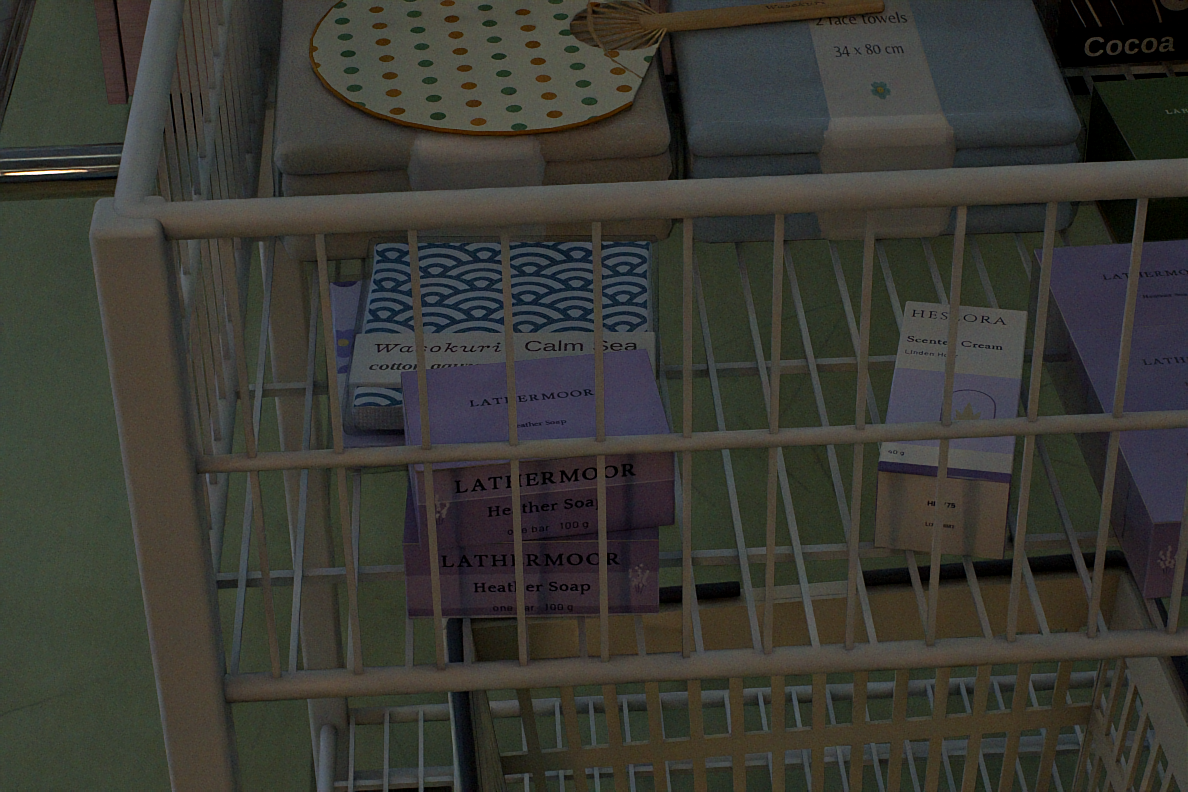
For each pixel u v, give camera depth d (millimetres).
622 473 882
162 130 830
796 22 1157
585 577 902
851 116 1084
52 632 1853
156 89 844
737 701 1366
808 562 1902
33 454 2031
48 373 2123
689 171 1115
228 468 835
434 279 1045
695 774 1384
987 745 1572
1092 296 1013
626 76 1109
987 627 903
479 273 1047
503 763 1368
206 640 865
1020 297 2189
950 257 2243
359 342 1004
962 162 1091
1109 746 1364
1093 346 984
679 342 2143
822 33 1147
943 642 897
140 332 794
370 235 1099
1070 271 1028
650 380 911
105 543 1936
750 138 1081
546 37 1140
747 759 1566
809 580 1885
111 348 797
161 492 829
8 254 2276
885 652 895
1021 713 1388
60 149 858
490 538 890
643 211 785
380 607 1869
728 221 1104
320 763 1498
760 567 1898
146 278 784
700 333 2153
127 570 1909
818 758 1388
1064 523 951
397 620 1857
